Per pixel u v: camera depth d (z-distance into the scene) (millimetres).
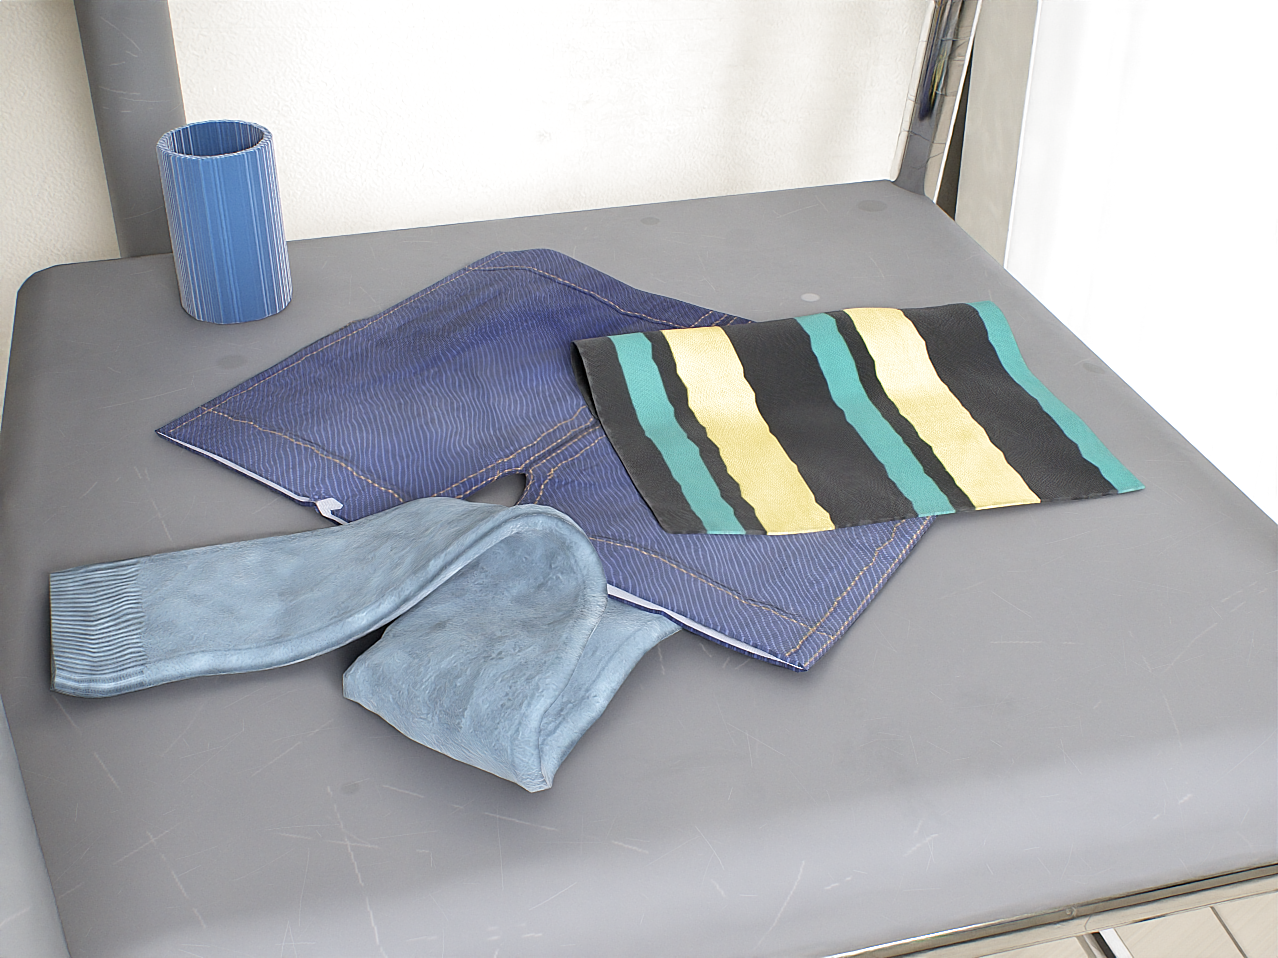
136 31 683
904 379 551
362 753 402
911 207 689
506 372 556
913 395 545
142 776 394
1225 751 406
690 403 536
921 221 677
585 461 507
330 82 810
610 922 369
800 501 490
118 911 358
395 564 440
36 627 444
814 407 538
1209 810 403
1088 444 523
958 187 879
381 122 826
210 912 358
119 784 392
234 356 575
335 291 620
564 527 427
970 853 388
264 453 510
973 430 526
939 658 434
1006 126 811
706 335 556
